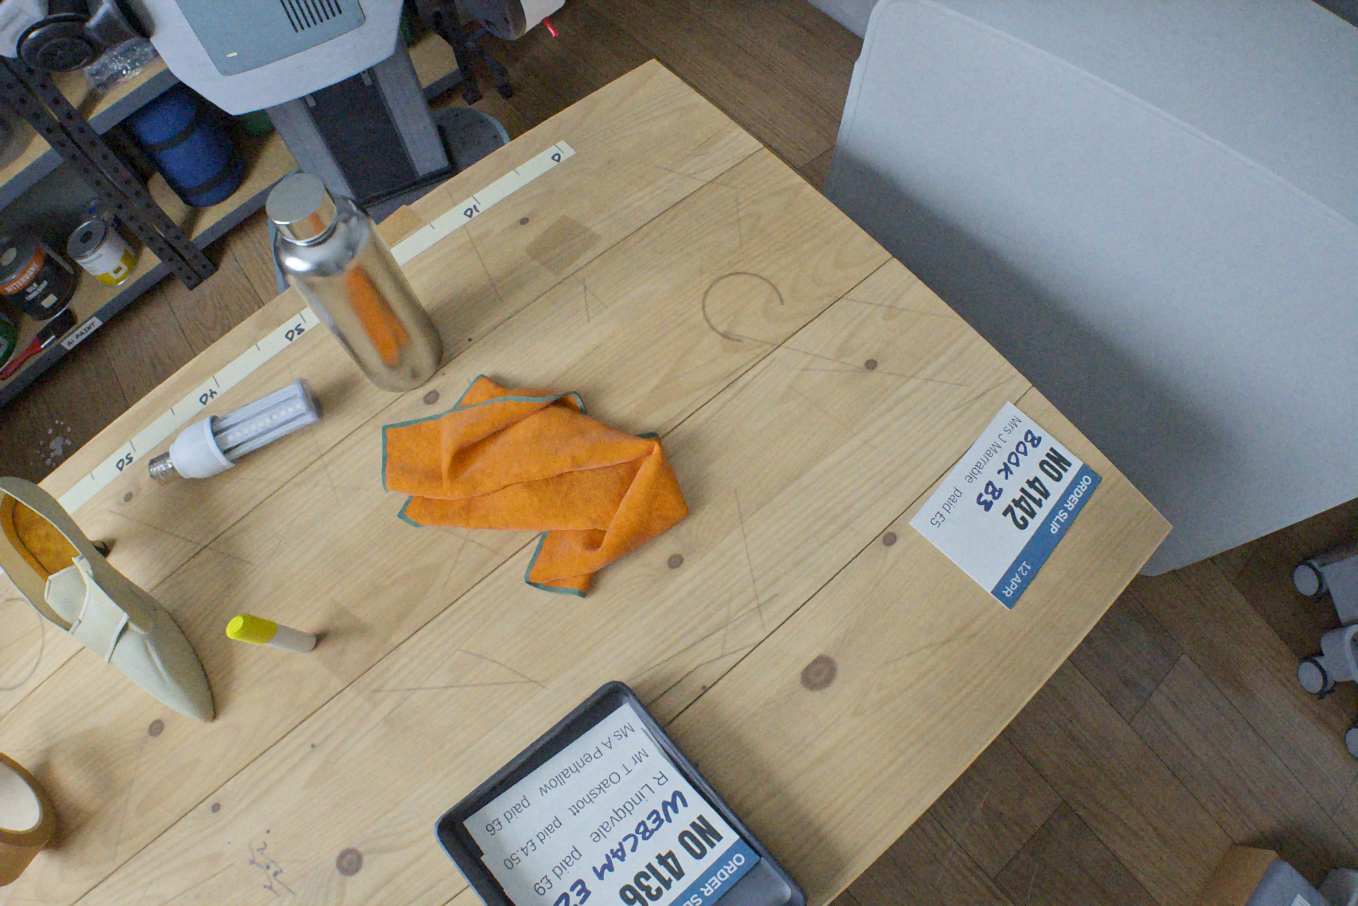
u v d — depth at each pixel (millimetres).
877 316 646
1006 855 1125
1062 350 931
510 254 671
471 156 1343
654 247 674
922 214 878
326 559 565
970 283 931
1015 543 568
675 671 535
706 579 561
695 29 1843
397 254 673
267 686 527
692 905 466
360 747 511
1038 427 605
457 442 574
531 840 483
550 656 539
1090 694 1223
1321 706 1194
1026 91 655
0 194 1066
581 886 470
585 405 615
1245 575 1298
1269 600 1277
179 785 495
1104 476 590
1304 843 1099
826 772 508
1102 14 634
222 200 1489
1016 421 607
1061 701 1220
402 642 543
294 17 750
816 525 576
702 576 562
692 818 488
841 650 540
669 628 547
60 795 486
